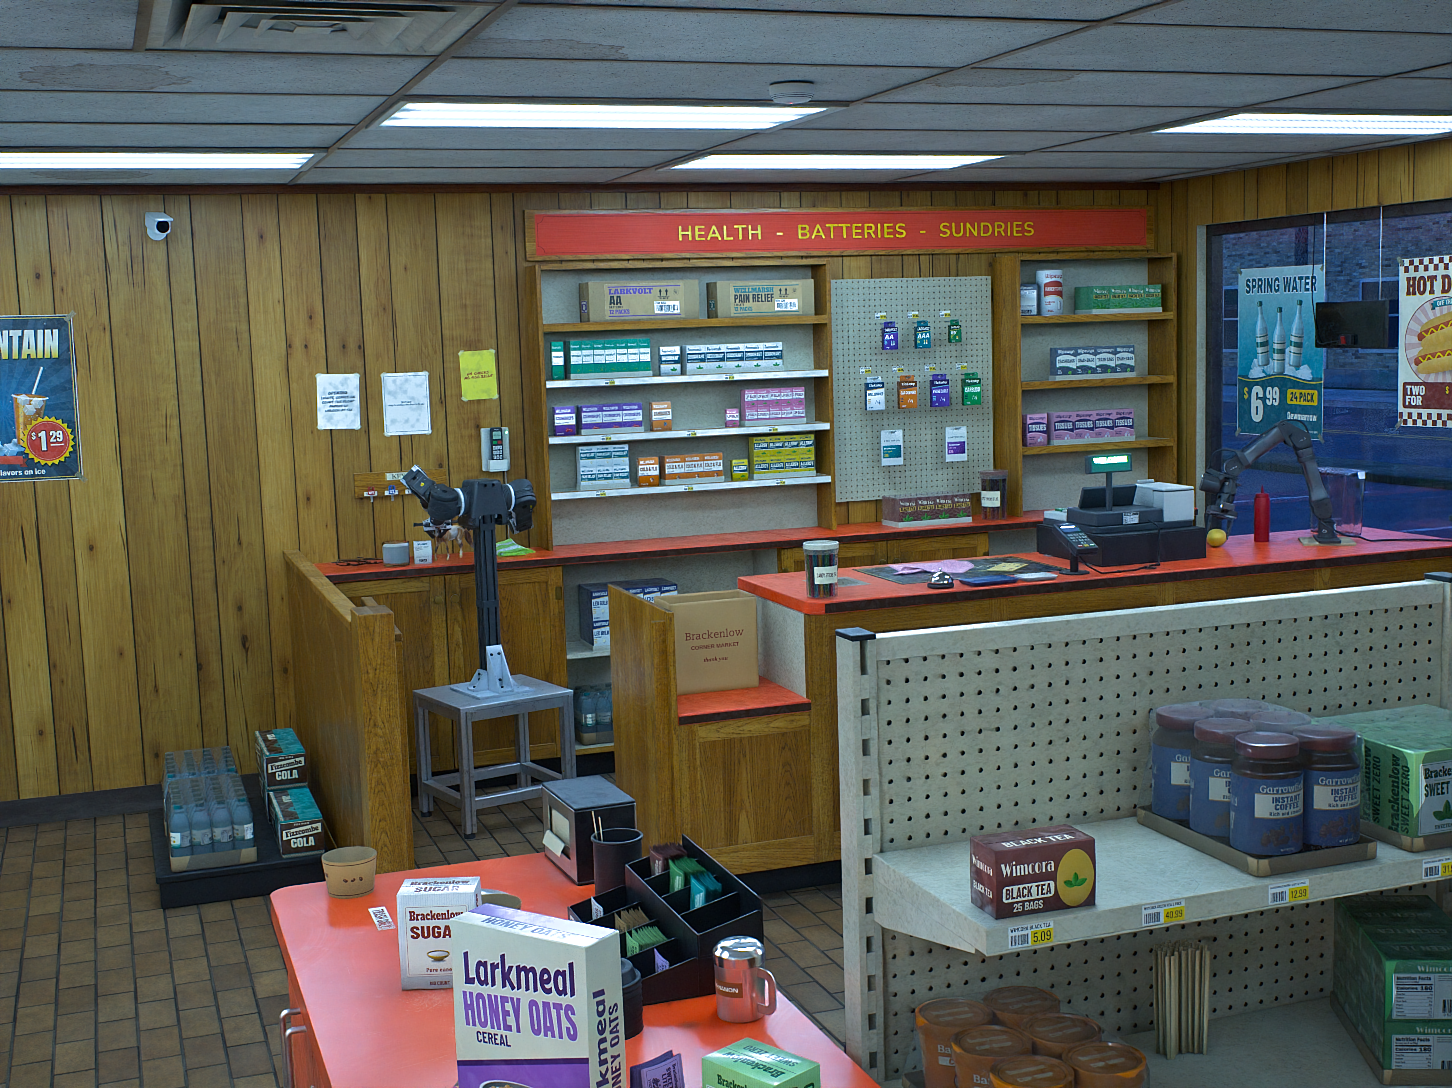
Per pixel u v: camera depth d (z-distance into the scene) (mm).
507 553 6790
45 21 3149
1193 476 7769
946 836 2234
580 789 2919
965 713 2224
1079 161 6687
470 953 1870
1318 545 6203
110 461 6479
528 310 6930
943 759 2220
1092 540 5894
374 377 6774
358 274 6710
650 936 2438
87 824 6497
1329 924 2460
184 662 6649
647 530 7210
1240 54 4035
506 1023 1852
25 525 6403
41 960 5069
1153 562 5918
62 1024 4584
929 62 3995
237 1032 4494
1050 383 7550
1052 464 7825
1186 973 2267
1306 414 7119
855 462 7485
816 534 7186
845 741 2186
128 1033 4510
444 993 2382
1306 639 2392
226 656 6699
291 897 2813
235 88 4057
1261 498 6330
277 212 6583
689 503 7260
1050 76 4292
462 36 3433
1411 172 6360
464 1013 1885
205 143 5175
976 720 2230
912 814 2214
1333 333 6843
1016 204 7633
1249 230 7340
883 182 7338
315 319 6674
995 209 7568
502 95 4331
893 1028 2239
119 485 6499
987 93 4578
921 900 2054
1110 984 2345
